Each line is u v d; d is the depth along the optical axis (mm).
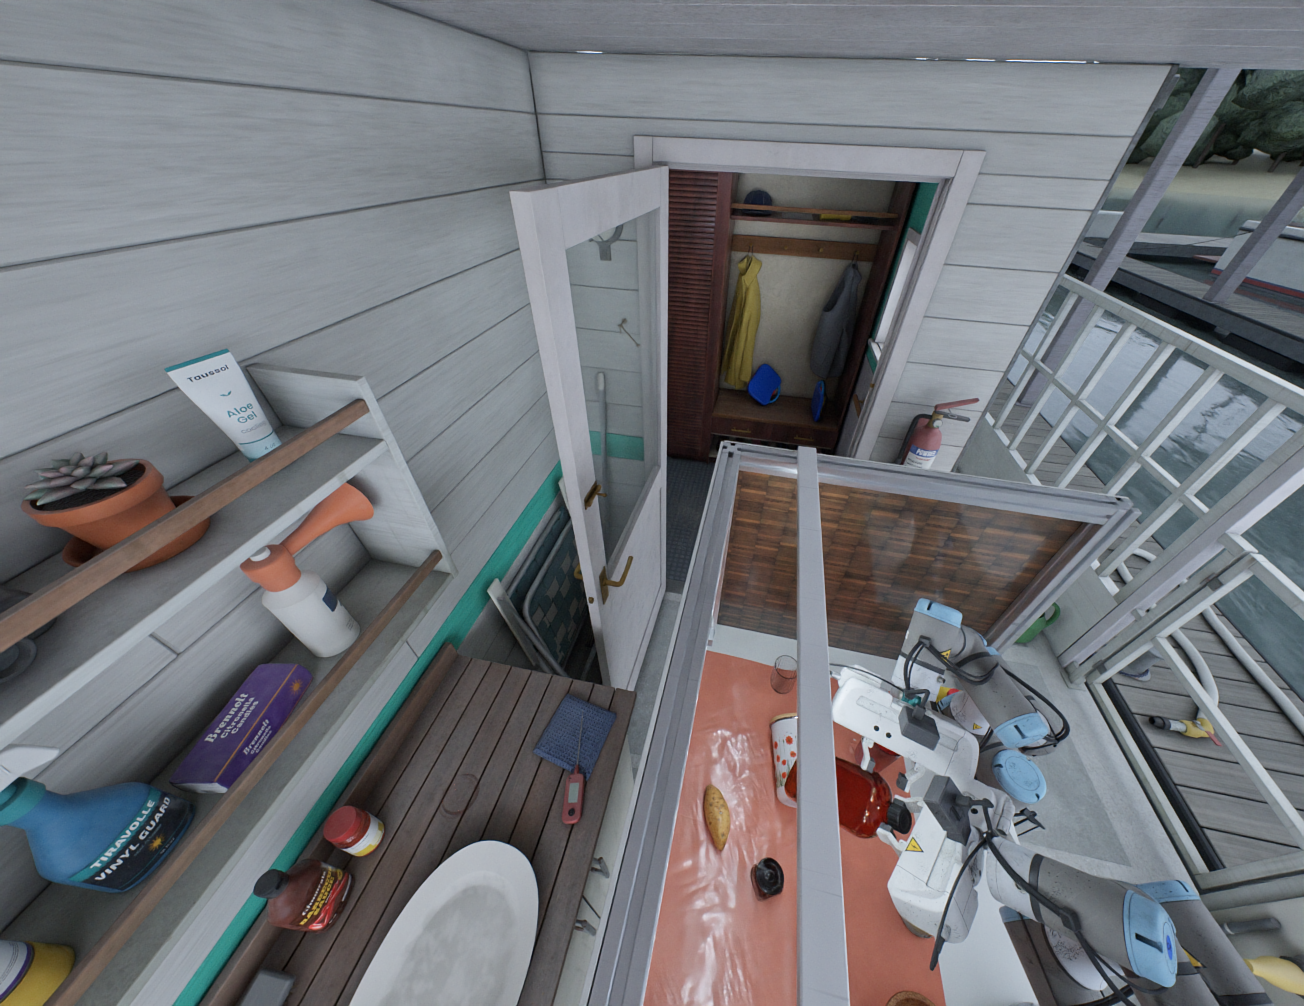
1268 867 1251
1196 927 535
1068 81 940
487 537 1213
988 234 1133
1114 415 2005
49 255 407
